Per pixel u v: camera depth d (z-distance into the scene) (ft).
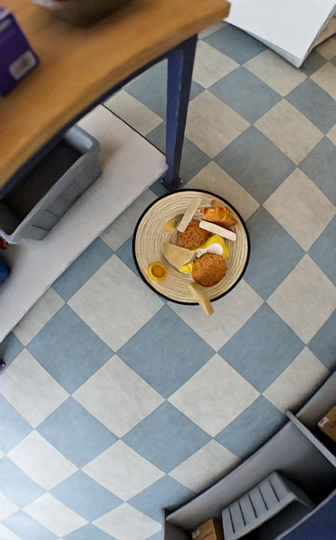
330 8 2.108
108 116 2.868
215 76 3.552
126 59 0.831
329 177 3.435
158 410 3.195
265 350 3.256
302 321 3.283
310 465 2.856
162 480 3.106
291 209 3.393
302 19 2.538
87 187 2.754
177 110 1.723
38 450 3.127
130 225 3.368
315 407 2.930
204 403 3.203
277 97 3.532
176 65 1.281
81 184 2.568
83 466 3.116
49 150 2.810
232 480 2.852
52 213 2.497
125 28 0.840
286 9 2.523
